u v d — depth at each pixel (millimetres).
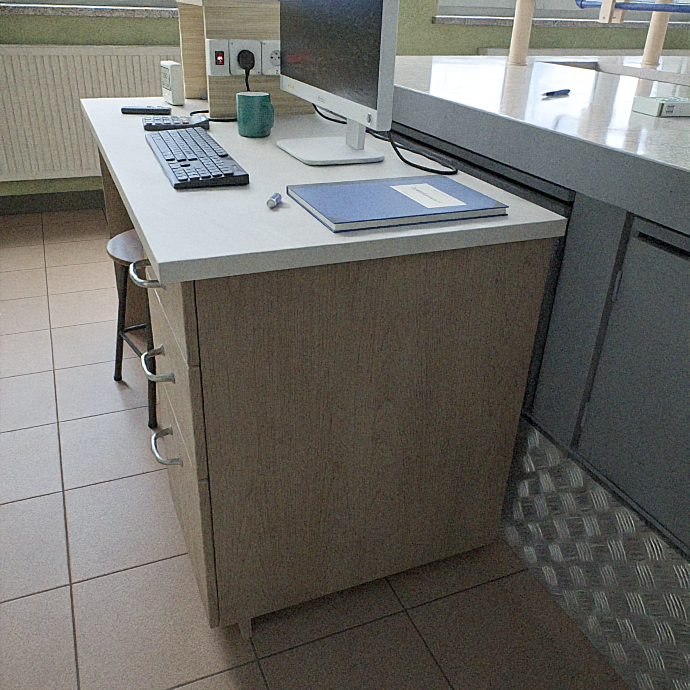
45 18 3073
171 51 3227
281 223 997
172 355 1077
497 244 1052
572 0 4306
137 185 1154
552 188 1162
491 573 1397
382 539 1262
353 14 1176
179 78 1882
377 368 1069
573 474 1228
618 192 994
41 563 1378
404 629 1267
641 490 1078
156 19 3251
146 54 3191
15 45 3038
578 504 1228
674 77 2098
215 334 927
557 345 1214
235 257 877
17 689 1132
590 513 1201
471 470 1274
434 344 1094
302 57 1433
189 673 1170
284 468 1087
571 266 1148
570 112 1280
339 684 1162
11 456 1681
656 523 1059
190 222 985
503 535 1483
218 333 929
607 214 1054
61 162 3256
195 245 900
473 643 1245
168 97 1927
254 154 1399
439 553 1351
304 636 1245
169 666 1181
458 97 1410
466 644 1243
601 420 1138
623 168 978
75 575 1353
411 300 1035
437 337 1090
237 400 991
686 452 983
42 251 2948
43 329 2294
